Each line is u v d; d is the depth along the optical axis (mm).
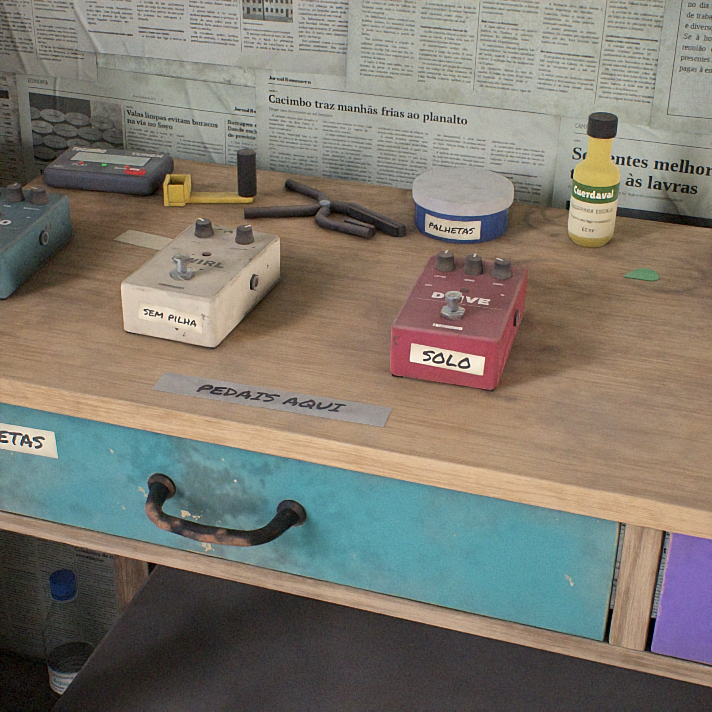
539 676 1266
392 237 1074
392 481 822
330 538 860
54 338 909
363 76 1157
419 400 842
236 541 830
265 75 1190
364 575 866
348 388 854
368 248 1053
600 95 1100
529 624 842
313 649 1295
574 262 1035
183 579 1389
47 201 1023
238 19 1170
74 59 1244
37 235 995
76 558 1564
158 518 846
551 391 854
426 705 1229
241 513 875
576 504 763
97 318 937
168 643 1300
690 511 741
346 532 854
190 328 894
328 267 1020
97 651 1288
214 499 876
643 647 824
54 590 1493
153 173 1143
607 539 792
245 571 901
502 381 865
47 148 1301
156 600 1358
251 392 847
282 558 882
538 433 808
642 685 1257
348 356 892
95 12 1213
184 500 885
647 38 1067
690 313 958
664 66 1072
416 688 1249
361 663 1278
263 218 1106
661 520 750
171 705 1224
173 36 1199
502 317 861
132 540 923
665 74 1074
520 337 921
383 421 817
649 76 1081
